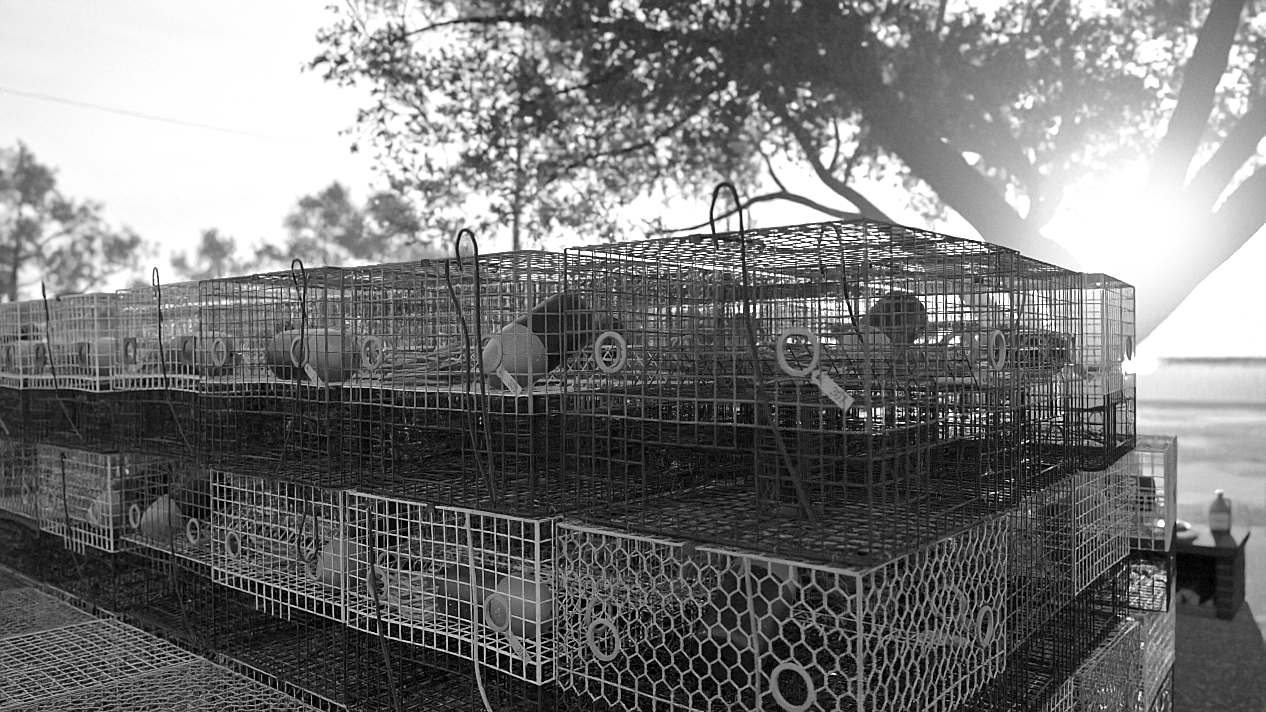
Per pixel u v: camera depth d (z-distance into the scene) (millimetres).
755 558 1466
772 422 1436
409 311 2307
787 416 1851
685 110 6699
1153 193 9144
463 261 2002
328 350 2198
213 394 2475
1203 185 9636
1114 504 2864
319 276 2423
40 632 2745
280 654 2557
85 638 2863
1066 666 2289
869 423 1339
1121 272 9236
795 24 6748
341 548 2162
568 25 6178
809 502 1848
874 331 2000
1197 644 5747
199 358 2526
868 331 1343
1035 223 9335
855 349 2077
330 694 2221
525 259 1992
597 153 6958
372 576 2068
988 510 1689
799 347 1959
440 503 1931
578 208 6215
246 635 2670
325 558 2259
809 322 2602
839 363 1998
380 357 2059
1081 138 11033
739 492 2002
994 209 8426
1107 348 2420
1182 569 6994
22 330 3926
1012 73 9329
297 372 2272
